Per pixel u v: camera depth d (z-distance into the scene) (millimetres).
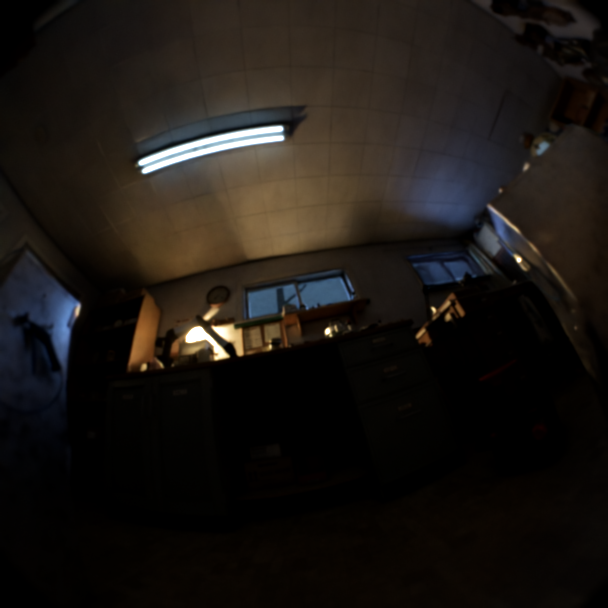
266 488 841
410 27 557
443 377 1346
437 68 819
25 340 189
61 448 205
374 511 597
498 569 112
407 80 935
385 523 479
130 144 884
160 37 384
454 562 190
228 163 1310
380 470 722
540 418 401
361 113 1170
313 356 1193
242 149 1249
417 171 1684
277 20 511
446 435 790
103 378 1387
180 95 768
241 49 637
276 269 2190
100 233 1310
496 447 484
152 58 479
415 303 1958
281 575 281
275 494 740
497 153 1487
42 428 176
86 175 866
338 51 746
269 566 324
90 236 1276
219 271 2181
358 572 262
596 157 160
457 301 1130
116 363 1265
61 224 1017
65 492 155
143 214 1380
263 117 1084
